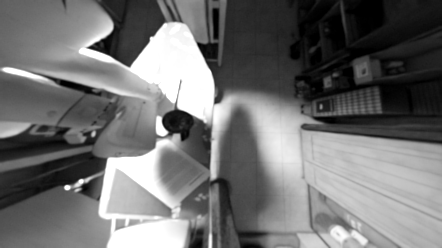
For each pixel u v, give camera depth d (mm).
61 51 133
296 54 1341
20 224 423
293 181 1185
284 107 1304
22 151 884
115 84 216
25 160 748
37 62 126
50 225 448
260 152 1226
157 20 1462
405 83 784
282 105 1308
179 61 411
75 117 134
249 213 1136
